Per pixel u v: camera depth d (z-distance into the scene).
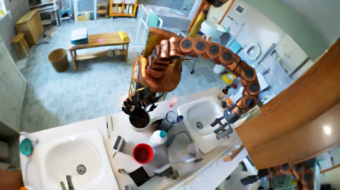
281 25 1.624
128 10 3.093
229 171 0.399
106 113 1.478
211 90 1.135
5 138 0.571
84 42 1.427
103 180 0.442
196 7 3.429
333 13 0.339
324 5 0.395
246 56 2.547
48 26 1.946
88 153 0.576
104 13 2.704
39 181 0.280
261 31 2.047
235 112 0.521
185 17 3.691
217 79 2.843
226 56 0.497
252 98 0.477
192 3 3.512
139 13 3.136
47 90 1.252
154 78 0.893
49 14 1.867
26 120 0.886
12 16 0.734
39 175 0.301
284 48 1.606
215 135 0.827
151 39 0.880
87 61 1.829
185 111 0.863
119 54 1.978
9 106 0.618
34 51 1.437
